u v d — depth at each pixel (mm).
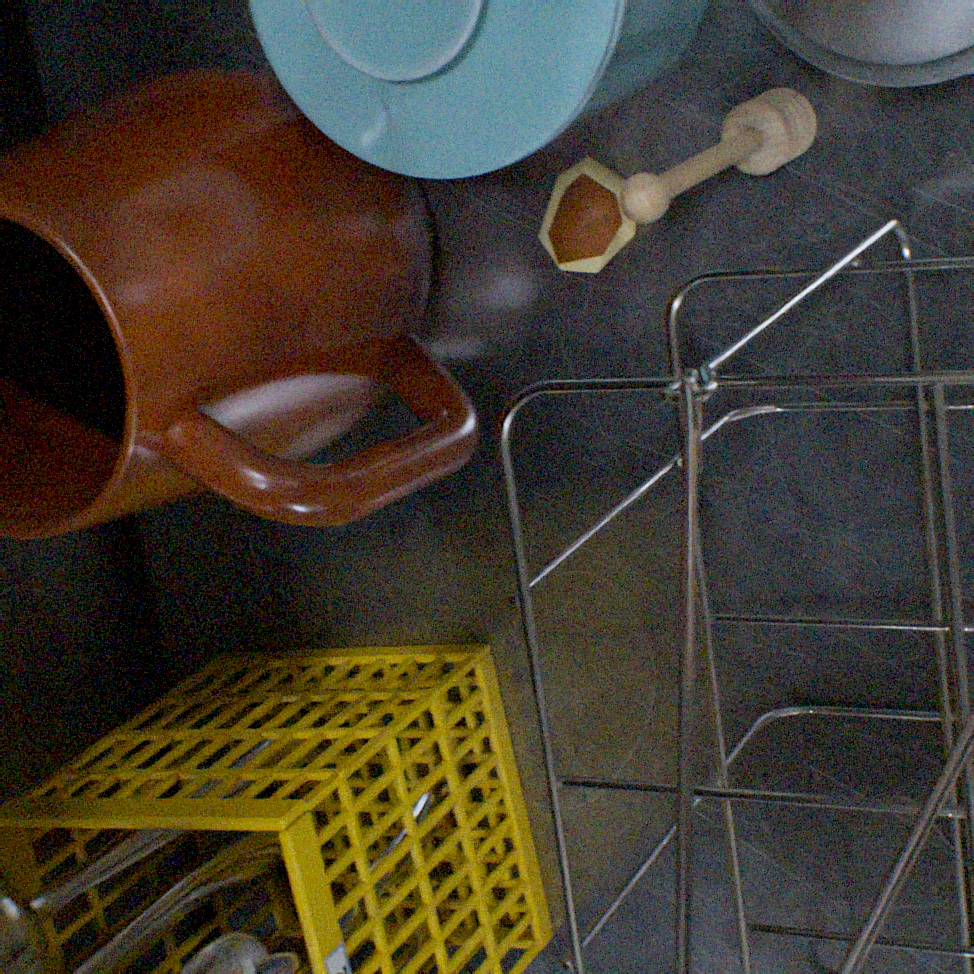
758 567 645
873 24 497
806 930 618
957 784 639
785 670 653
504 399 667
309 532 718
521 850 710
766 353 621
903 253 585
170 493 560
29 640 715
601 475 660
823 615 641
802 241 605
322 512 528
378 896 638
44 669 721
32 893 652
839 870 667
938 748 638
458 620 702
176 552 748
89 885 659
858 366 610
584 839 708
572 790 704
